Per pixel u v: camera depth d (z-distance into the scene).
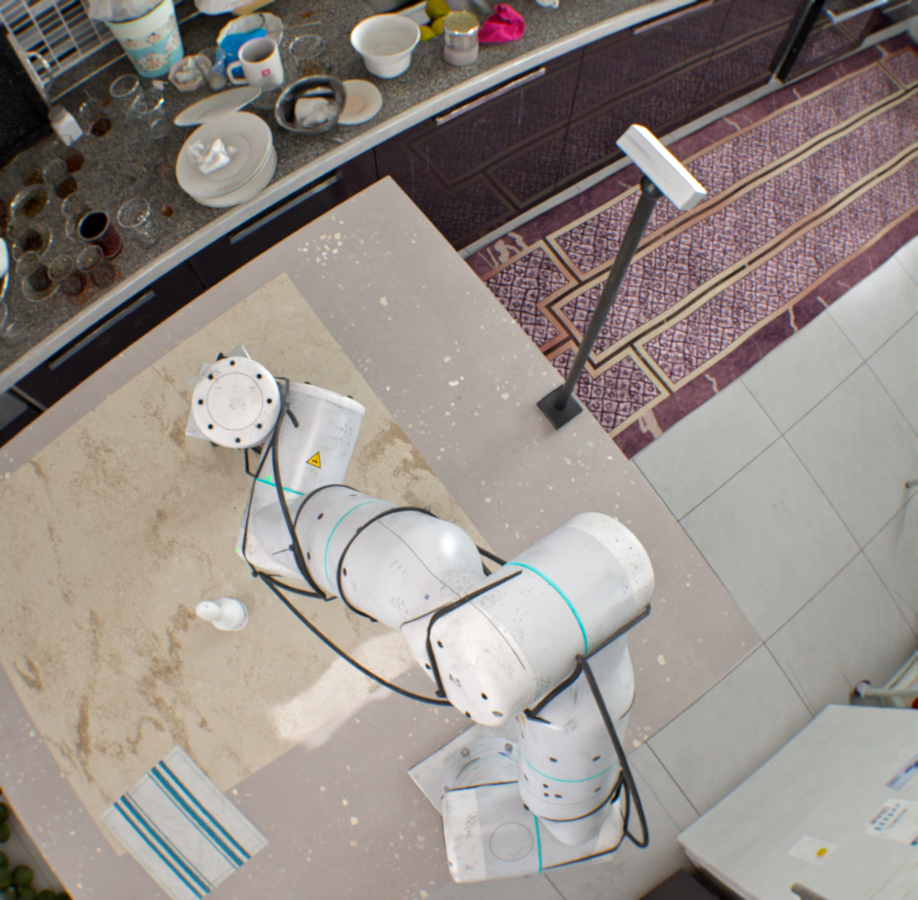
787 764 1.797
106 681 1.233
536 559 0.585
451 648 0.534
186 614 1.268
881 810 1.220
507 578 0.571
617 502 1.324
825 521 2.160
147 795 1.180
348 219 1.465
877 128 2.566
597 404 2.244
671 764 1.980
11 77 1.320
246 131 1.402
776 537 2.148
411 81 1.486
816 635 2.070
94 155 1.448
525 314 2.316
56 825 1.157
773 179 2.471
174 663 1.245
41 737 1.201
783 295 2.347
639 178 2.454
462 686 0.550
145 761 1.197
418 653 0.586
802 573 2.119
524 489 1.329
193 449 1.344
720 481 2.192
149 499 1.320
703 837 1.740
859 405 2.257
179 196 1.413
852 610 2.087
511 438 1.352
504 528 1.312
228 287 1.428
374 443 1.348
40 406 1.570
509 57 1.507
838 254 2.396
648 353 2.287
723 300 2.338
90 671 1.237
